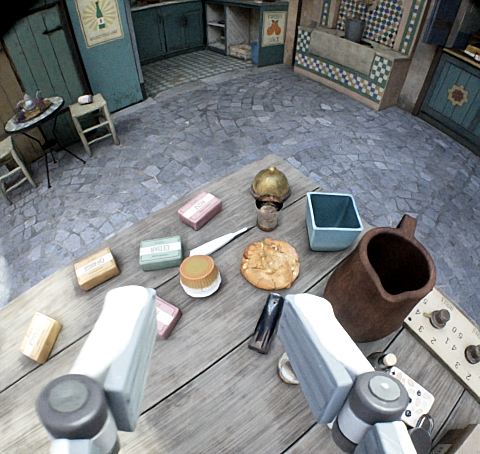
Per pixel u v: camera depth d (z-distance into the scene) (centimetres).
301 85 280.2
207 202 53.7
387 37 226.7
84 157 193.0
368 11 221.5
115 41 184.9
